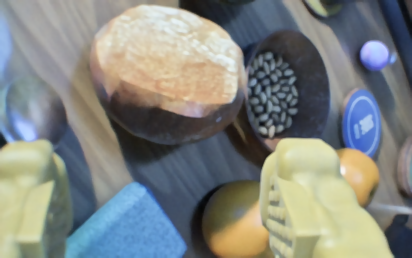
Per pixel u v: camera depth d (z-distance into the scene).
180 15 0.270
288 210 0.086
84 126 0.263
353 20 0.504
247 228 0.295
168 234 0.286
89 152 0.266
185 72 0.239
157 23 0.255
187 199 0.328
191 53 0.252
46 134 0.217
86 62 0.262
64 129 0.231
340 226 0.083
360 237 0.081
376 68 0.500
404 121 0.613
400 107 0.602
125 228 0.261
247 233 0.295
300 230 0.079
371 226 0.084
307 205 0.089
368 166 0.412
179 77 0.235
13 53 0.221
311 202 0.091
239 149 0.368
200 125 0.236
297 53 0.391
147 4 0.295
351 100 0.489
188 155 0.328
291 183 0.099
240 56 0.273
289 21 0.414
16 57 0.223
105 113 0.274
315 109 0.406
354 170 0.403
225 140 0.356
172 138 0.242
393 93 0.584
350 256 0.075
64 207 0.095
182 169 0.324
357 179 0.401
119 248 0.257
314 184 0.099
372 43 0.496
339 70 0.481
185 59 0.246
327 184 0.101
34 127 0.211
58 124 0.228
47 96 0.228
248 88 0.358
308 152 0.101
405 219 0.551
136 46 0.234
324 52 0.459
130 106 0.223
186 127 0.234
